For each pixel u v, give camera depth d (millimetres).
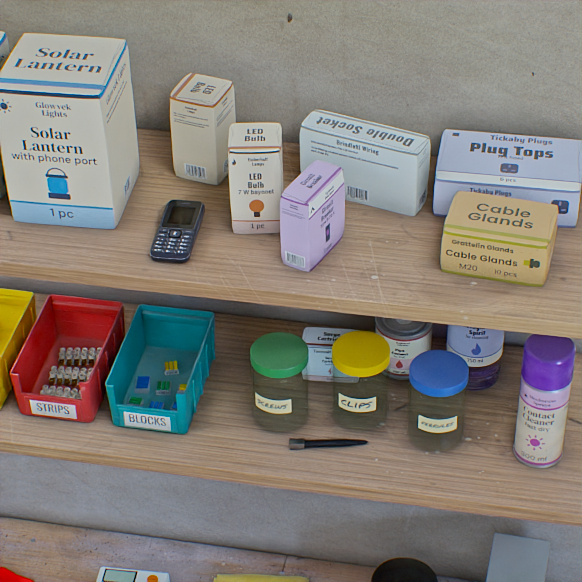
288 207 1691
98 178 1759
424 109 1883
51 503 2491
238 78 1905
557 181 1772
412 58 1841
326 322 2132
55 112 1709
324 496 2357
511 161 1805
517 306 1684
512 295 1699
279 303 1722
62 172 1761
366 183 1815
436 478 1895
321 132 1799
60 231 1805
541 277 1699
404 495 1880
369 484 1889
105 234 1799
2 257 1768
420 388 1870
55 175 1765
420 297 1699
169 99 1944
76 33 1908
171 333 2069
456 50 1823
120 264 1754
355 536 2401
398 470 1907
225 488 2388
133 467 1942
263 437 1956
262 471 1909
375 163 1791
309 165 1733
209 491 2399
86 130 1719
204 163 1856
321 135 1802
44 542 2483
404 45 1831
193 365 2059
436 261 1749
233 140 1738
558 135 1869
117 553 2462
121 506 2462
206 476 1927
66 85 1703
